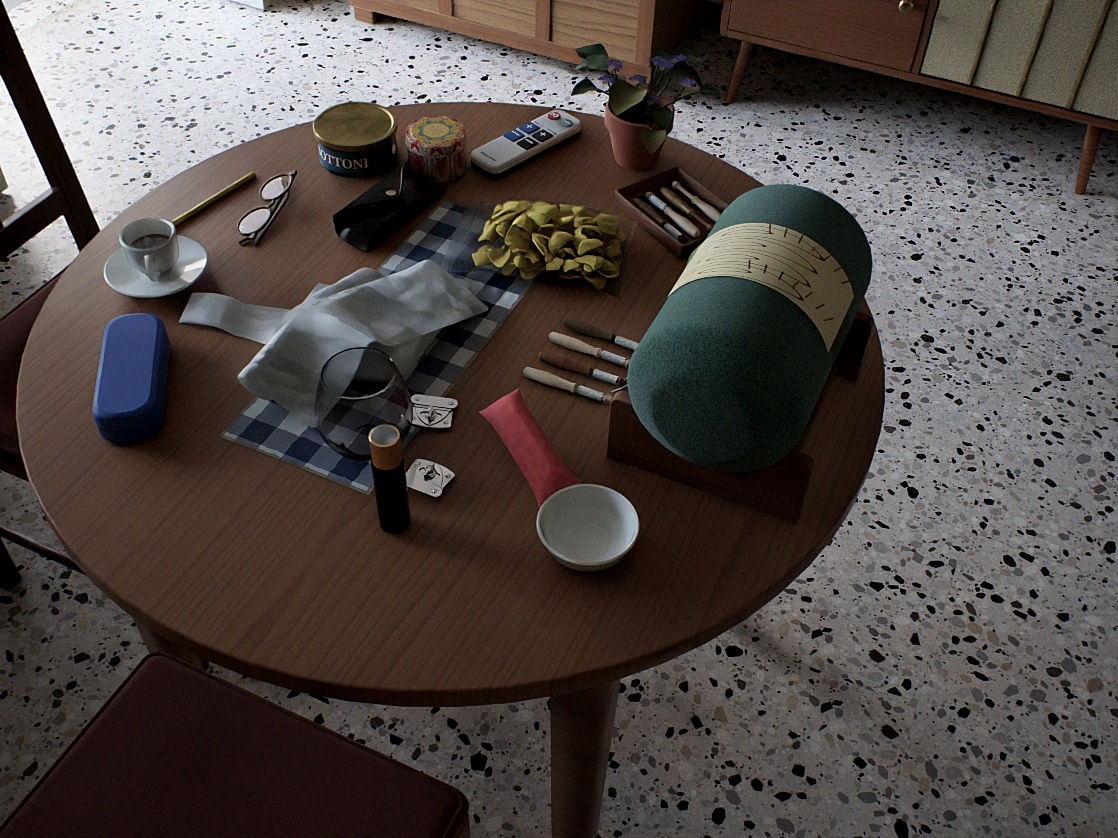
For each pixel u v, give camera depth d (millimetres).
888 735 1775
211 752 1216
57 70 3098
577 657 988
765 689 1826
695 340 980
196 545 1061
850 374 1233
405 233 1402
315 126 1471
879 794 1706
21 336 1658
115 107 2976
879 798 1702
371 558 1056
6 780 1685
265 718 1245
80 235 1816
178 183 1462
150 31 3262
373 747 1737
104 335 1201
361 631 1001
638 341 1275
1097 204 2791
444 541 1072
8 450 1537
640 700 1806
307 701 1789
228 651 983
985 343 2422
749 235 1072
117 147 2847
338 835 1155
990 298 2527
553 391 1216
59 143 1723
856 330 1192
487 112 1601
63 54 3158
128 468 1125
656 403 1025
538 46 3111
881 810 1689
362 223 1378
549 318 1298
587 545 1062
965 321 2470
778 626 1910
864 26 2742
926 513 2090
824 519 1103
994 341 2427
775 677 1842
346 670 973
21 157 2806
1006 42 2629
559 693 989
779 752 1750
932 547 2036
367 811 1172
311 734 1233
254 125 2934
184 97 3020
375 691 965
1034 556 2028
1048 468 2176
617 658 989
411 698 970
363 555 1058
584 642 999
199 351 1244
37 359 1229
